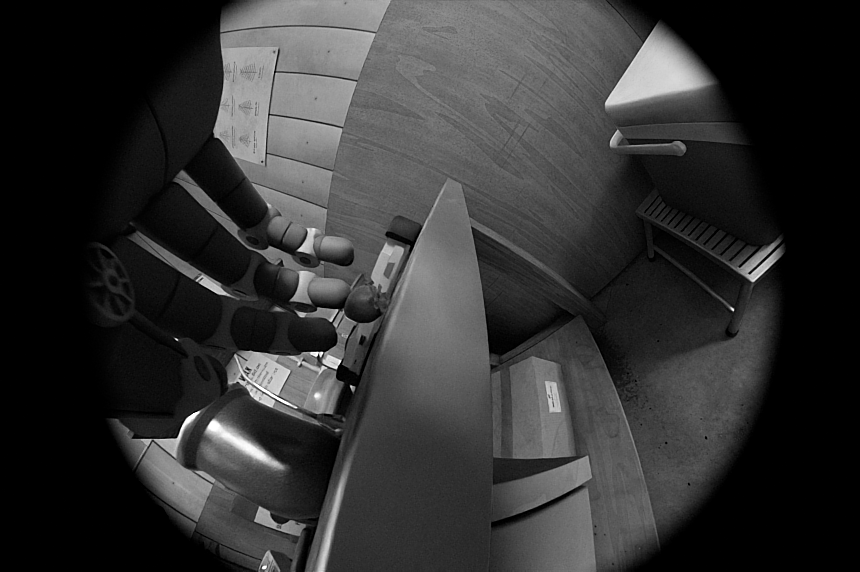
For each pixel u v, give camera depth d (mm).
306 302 101
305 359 563
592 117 230
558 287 446
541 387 396
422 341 51
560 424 329
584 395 359
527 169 380
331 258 114
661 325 303
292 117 300
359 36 162
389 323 51
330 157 403
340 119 324
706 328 161
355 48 185
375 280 173
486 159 384
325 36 146
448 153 388
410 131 353
